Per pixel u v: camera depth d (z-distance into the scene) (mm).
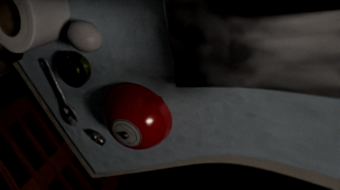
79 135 510
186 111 322
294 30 212
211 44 255
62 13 372
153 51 322
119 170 467
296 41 214
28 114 1514
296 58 218
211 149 317
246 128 277
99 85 414
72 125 493
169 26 279
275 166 281
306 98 240
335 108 237
